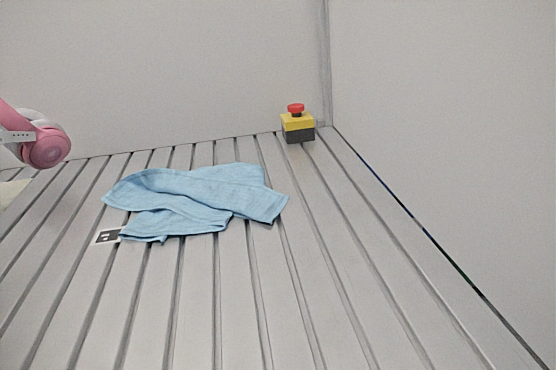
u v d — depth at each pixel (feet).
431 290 1.557
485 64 1.255
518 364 1.208
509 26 1.126
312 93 3.229
